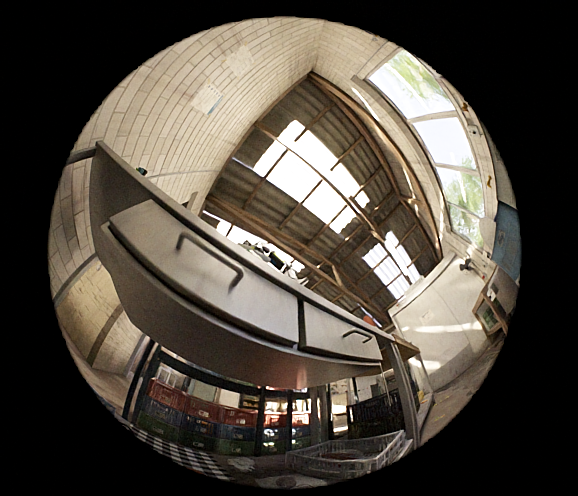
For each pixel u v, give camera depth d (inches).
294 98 54.31
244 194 93.33
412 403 8.92
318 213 113.23
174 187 41.05
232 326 8.04
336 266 148.59
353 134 74.17
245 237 115.68
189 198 58.61
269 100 44.85
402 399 10.40
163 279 6.65
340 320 15.23
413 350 31.98
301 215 111.81
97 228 9.94
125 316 36.54
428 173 47.72
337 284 112.34
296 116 62.68
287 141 58.98
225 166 71.93
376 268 144.32
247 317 8.36
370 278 150.35
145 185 8.26
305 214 112.68
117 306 32.88
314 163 64.51
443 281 68.17
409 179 73.20
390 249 88.06
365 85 27.28
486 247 22.99
